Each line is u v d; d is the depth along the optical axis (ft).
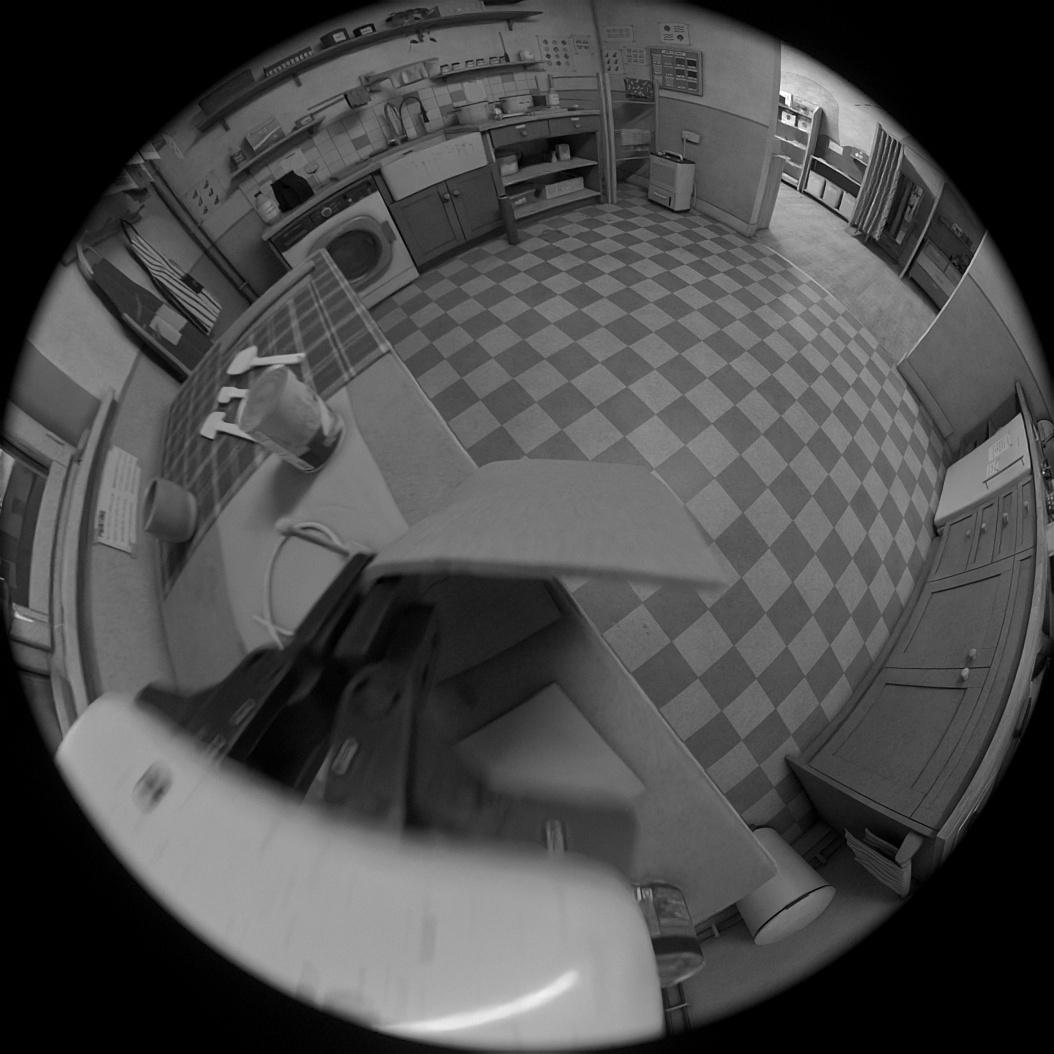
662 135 4.063
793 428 3.771
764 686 2.994
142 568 1.049
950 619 1.463
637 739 0.713
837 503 3.391
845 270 4.676
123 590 0.822
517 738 0.727
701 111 2.598
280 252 3.464
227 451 1.226
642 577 0.204
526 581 0.851
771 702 2.914
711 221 5.444
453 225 4.932
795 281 4.601
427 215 4.457
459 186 4.176
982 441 1.879
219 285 3.354
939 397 2.835
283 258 3.498
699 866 0.531
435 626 0.269
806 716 2.737
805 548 3.338
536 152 5.143
